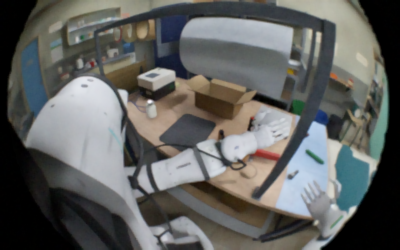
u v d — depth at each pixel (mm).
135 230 83
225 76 383
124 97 198
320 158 479
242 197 432
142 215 957
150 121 798
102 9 1845
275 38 261
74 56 1928
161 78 954
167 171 326
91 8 1773
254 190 436
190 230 651
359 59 908
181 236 590
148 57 3576
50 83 1587
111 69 2337
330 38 133
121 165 94
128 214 82
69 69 1920
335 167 482
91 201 61
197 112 880
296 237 568
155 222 914
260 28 284
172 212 1027
